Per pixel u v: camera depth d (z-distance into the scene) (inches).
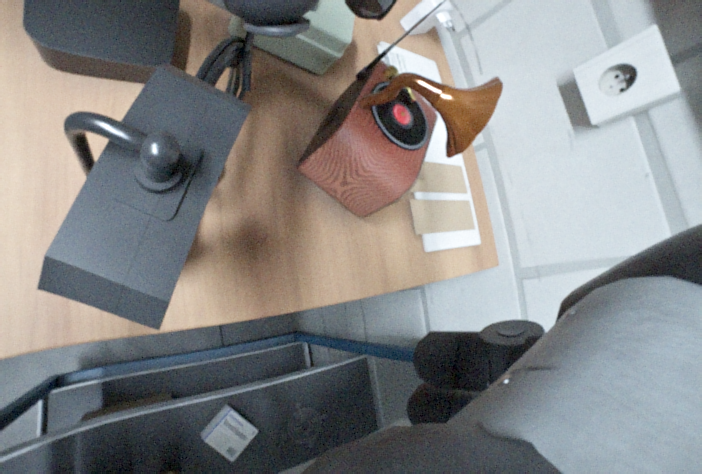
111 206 3.16
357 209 12.74
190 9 11.98
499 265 20.51
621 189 14.02
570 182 16.27
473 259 18.33
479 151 21.41
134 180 3.31
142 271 3.22
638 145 13.29
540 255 18.06
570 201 16.34
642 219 13.32
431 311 25.71
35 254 7.79
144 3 9.85
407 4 21.19
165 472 18.65
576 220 16.10
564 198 16.64
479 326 21.86
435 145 18.23
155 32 9.90
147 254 3.29
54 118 8.65
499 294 20.52
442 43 23.07
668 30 12.33
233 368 35.47
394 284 14.75
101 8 9.03
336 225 13.74
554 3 15.81
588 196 15.45
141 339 36.10
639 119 13.21
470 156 20.48
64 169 8.58
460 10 21.21
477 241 18.51
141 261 3.24
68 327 7.88
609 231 14.61
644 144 13.13
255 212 11.95
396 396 29.44
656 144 12.77
